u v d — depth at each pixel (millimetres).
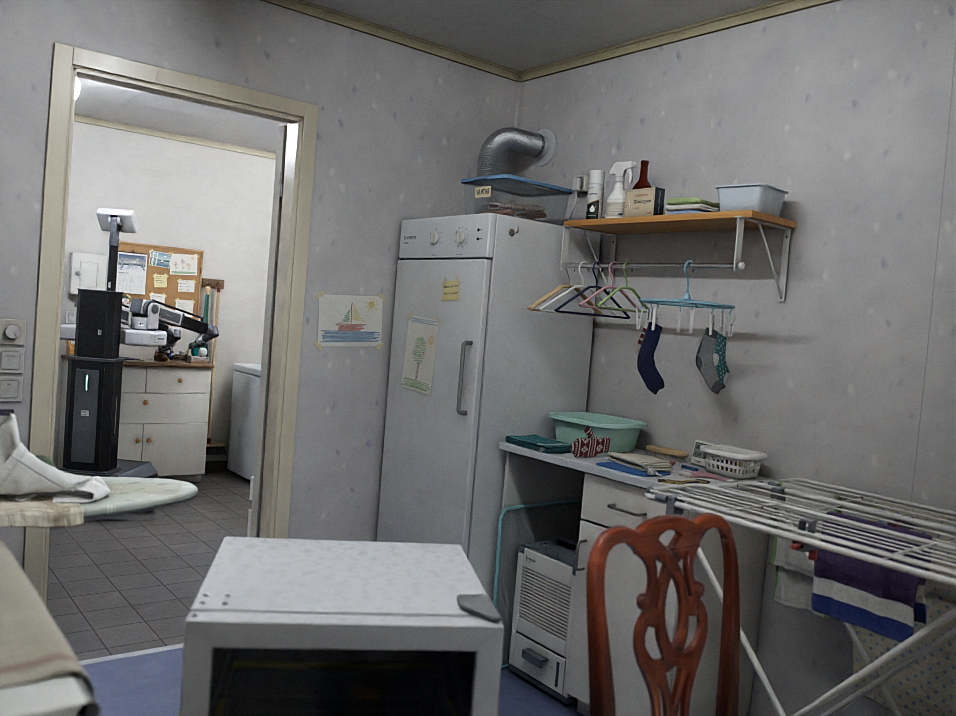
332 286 3296
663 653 1597
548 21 3123
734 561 1758
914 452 2364
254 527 3350
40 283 2626
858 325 2511
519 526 3144
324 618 1247
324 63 3191
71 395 4643
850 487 2511
